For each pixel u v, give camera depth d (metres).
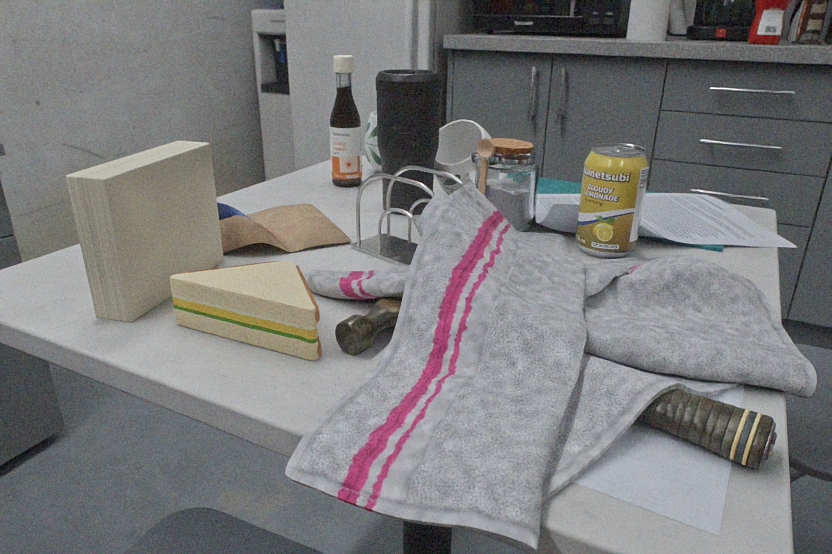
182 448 1.495
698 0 1.975
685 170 1.822
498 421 0.366
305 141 2.345
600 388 0.397
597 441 0.368
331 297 0.570
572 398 0.399
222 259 0.645
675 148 1.814
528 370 0.411
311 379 0.444
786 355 0.452
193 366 0.458
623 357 0.437
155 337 0.497
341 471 0.359
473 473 0.334
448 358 0.434
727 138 1.742
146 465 1.438
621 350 0.437
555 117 1.945
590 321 0.480
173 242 0.562
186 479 1.397
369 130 0.962
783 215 1.743
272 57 2.744
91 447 1.494
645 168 0.630
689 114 1.766
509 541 0.336
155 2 2.309
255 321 0.475
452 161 0.892
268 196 0.872
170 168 0.546
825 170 1.660
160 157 0.539
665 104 1.786
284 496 1.352
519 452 0.341
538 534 0.309
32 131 1.999
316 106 2.267
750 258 0.673
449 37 1.974
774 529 0.319
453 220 0.513
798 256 1.762
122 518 1.289
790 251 1.767
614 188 0.630
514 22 2.033
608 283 0.549
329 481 0.357
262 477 1.406
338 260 0.654
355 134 0.891
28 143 1.995
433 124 0.761
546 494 0.334
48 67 2.005
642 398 0.382
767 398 0.428
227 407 0.414
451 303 0.450
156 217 0.535
